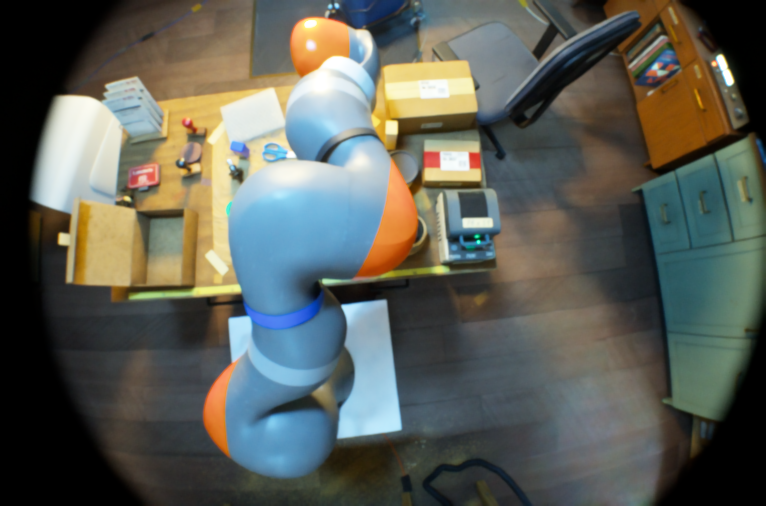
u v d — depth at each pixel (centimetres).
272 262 33.3
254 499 150.1
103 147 97.9
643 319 178.7
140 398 153.9
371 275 38.9
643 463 164.8
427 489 148.5
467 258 80.7
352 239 33.9
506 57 146.3
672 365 162.5
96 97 178.8
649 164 189.8
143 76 182.8
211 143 90.6
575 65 94.0
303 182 32.6
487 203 77.3
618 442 166.3
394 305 171.1
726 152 123.4
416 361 167.2
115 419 150.5
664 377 173.9
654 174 194.5
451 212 76.3
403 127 89.5
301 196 31.9
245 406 45.6
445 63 87.7
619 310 178.6
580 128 195.6
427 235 90.4
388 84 85.5
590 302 178.2
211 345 161.5
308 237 32.5
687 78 146.8
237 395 45.7
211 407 49.5
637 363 174.3
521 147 190.5
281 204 31.5
